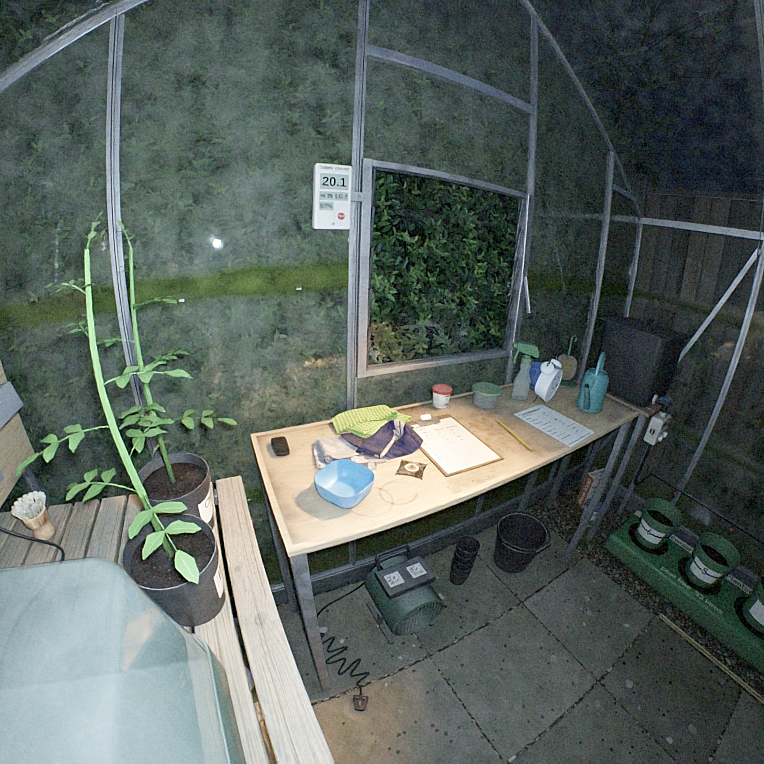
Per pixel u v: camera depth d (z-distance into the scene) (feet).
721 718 1.820
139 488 1.017
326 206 2.246
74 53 1.593
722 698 1.992
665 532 3.685
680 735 1.821
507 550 4.096
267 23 2.117
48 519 1.524
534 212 4.397
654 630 3.002
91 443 2.881
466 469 2.379
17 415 1.729
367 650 3.240
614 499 5.505
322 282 3.379
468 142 3.470
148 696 0.814
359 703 2.542
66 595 1.127
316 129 2.858
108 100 1.427
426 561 4.539
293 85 2.582
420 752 2.158
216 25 1.965
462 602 3.862
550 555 4.489
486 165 3.811
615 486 4.213
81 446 2.827
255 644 1.148
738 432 3.934
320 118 2.823
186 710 0.805
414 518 1.995
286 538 1.748
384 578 3.324
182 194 2.568
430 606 3.500
